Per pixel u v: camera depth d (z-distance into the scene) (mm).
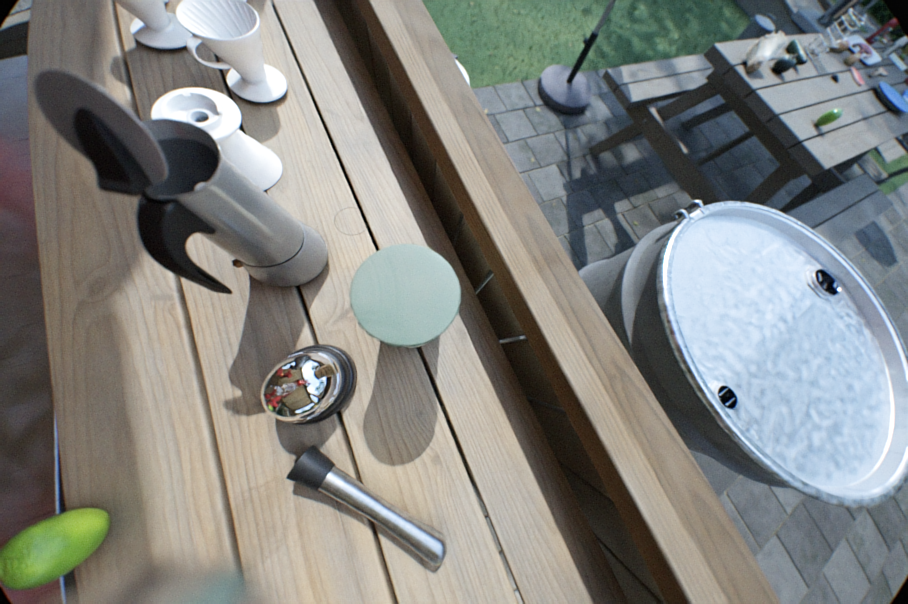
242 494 242
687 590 191
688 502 211
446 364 313
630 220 1657
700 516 209
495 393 314
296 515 244
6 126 391
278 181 345
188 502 234
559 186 1631
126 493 228
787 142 905
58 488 288
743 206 515
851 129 978
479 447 292
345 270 325
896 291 1952
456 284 194
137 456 237
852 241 2035
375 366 296
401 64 306
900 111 1103
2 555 165
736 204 510
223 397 261
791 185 2112
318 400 229
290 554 236
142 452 238
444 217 469
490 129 300
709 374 407
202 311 281
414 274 190
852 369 468
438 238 367
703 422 399
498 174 282
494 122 1692
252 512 240
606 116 1942
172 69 366
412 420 286
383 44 336
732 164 2048
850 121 998
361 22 490
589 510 367
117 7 381
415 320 179
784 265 521
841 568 1213
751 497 1234
